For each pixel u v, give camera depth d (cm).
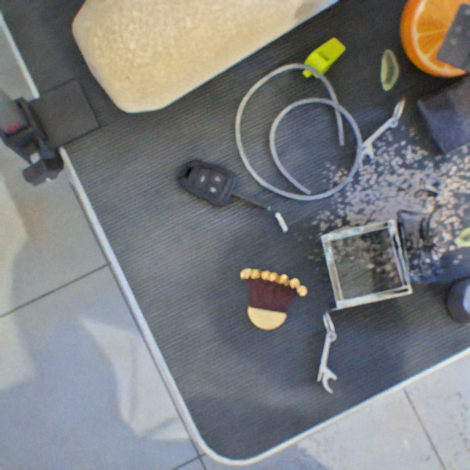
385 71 78.6
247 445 74.4
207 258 76.6
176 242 76.8
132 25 66.1
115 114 78.3
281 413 74.8
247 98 78.1
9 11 79.6
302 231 76.9
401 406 135.7
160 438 135.0
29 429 135.2
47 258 138.8
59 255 138.9
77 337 137.1
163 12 66.3
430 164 77.8
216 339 75.6
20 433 135.1
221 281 76.3
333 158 77.8
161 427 135.2
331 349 75.5
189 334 75.7
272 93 78.6
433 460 134.6
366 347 75.5
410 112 78.4
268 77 78.2
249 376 75.2
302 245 76.7
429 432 135.2
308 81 78.8
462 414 135.6
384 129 77.2
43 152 80.3
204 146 77.9
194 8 66.6
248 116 78.3
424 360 75.4
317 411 74.8
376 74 78.9
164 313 75.9
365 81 78.8
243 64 79.0
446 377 136.3
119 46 66.3
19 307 137.7
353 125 77.5
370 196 77.3
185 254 76.6
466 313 70.7
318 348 75.5
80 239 139.2
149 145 77.9
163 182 77.5
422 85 78.7
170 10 66.4
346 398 75.0
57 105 77.8
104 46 66.7
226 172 76.4
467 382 136.2
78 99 77.9
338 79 78.8
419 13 71.8
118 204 77.2
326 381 74.5
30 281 138.3
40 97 77.9
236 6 67.5
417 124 78.2
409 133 78.1
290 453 134.7
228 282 76.3
